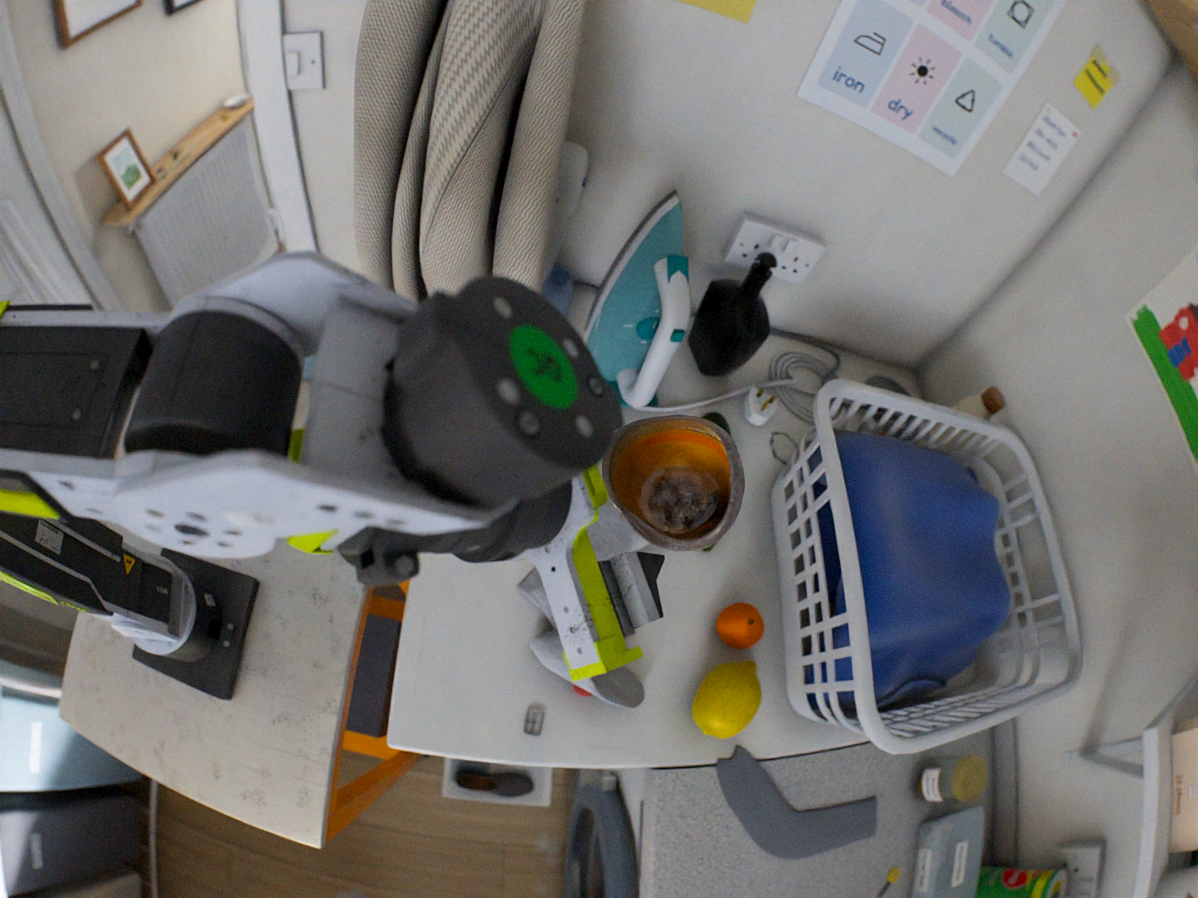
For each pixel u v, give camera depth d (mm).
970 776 410
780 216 668
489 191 386
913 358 910
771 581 610
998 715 358
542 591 526
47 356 86
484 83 317
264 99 474
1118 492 434
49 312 89
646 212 684
